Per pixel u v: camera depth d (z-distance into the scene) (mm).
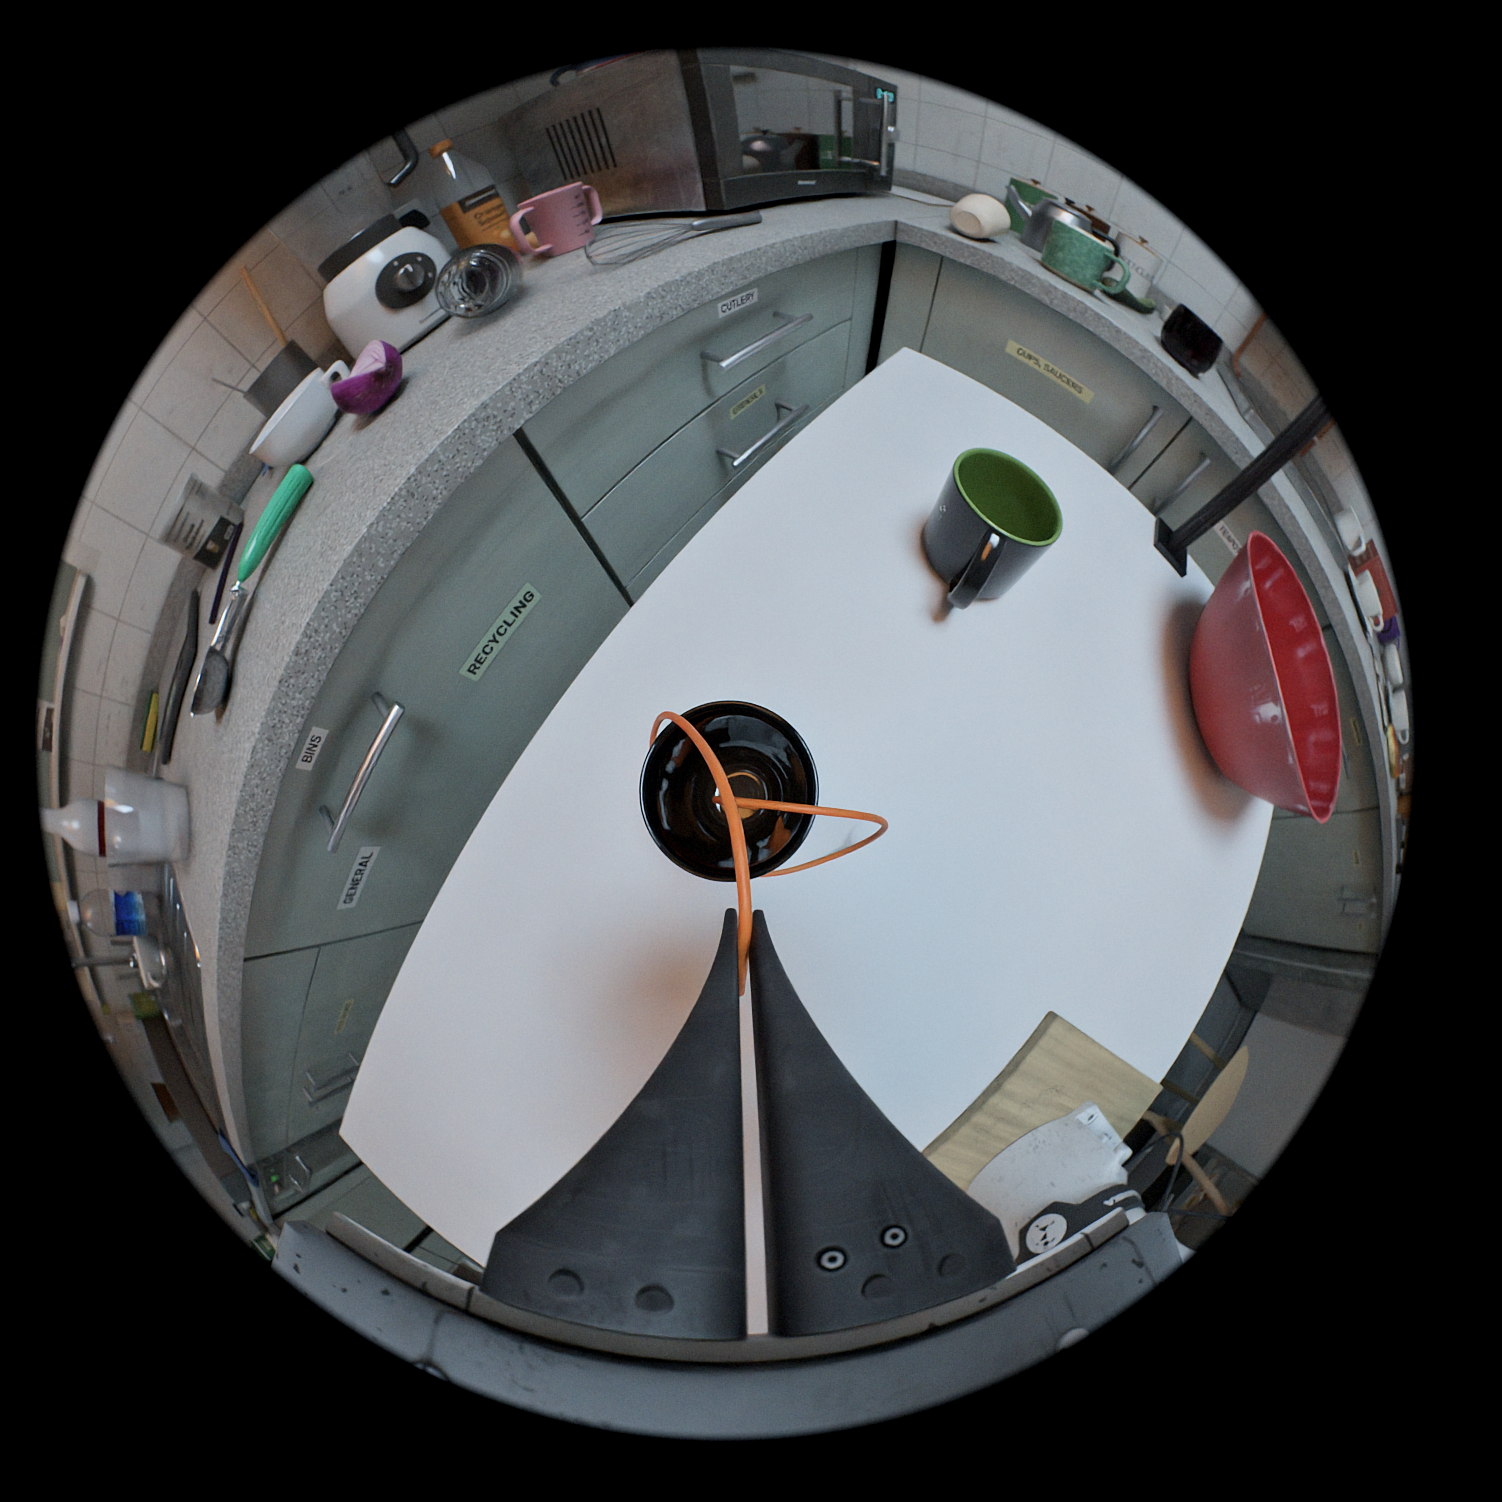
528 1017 281
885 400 341
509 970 289
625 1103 261
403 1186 245
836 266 283
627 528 426
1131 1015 216
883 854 276
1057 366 292
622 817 299
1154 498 327
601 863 295
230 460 205
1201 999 195
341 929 351
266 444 158
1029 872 260
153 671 213
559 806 305
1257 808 216
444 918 301
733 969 95
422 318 206
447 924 300
